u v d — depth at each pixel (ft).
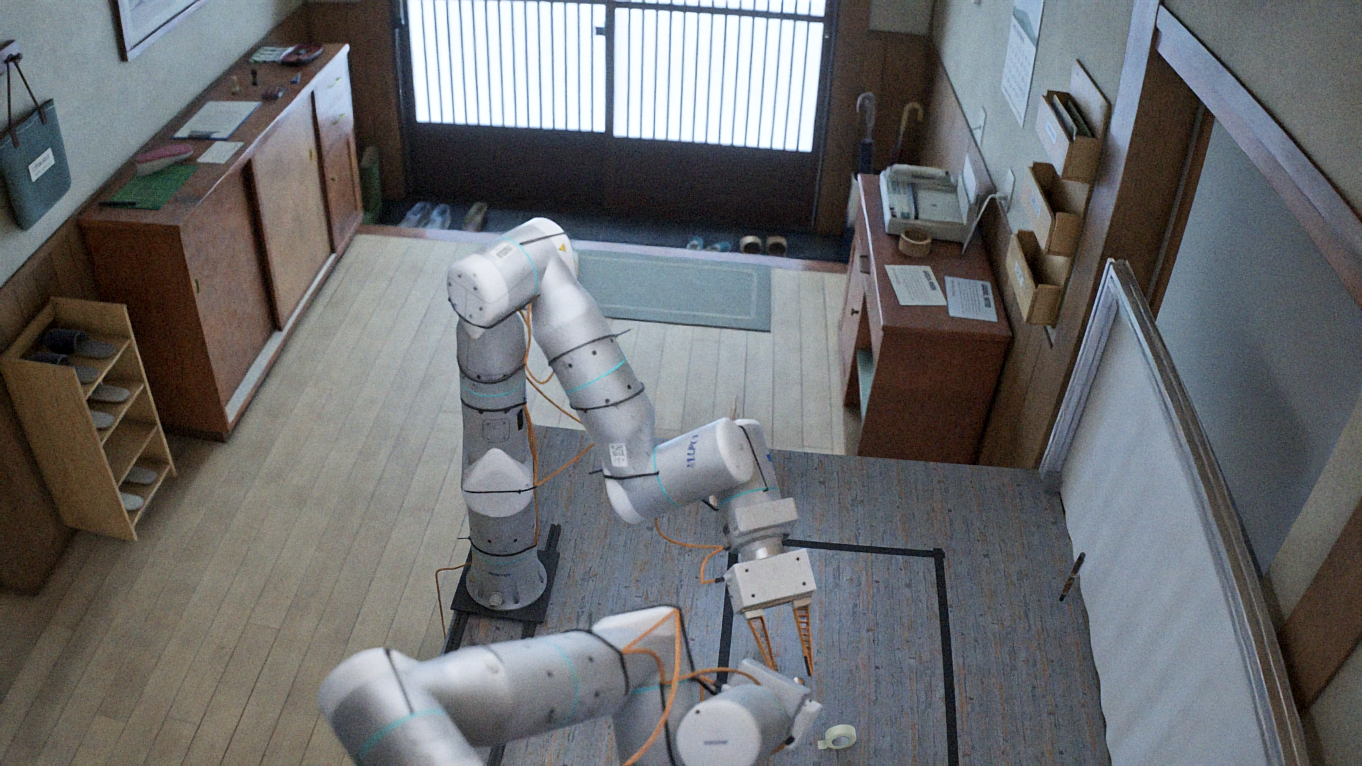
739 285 14.488
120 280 10.753
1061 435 6.951
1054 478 7.070
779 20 14.746
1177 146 6.320
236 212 11.845
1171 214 6.622
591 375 4.910
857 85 14.911
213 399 11.482
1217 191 7.380
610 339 4.983
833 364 12.984
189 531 10.758
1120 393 6.105
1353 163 3.512
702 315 13.908
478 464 5.491
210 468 11.602
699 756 3.512
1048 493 7.105
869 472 7.428
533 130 16.683
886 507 7.118
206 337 11.013
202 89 12.928
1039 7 8.719
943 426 9.968
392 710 2.872
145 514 10.955
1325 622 3.308
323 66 13.565
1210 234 7.505
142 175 11.057
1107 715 5.371
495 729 3.100
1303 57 3.956
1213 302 7.392
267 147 12.254
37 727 8.471
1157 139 6.333
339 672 2.979
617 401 4.916
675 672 3.614
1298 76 4.021
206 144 11.679
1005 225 9.750
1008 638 6.035
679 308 14.056
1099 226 6.994
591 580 6.691
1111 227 6.789
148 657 9.299
